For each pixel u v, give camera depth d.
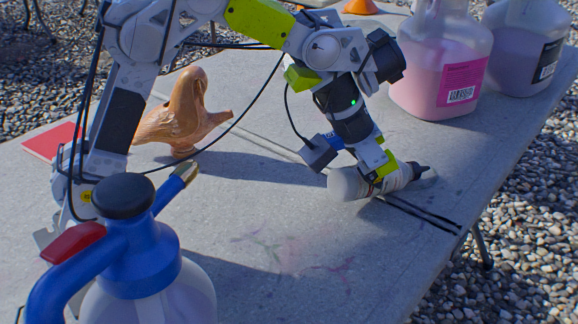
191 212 0.740
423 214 0.750
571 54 1.276
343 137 0.671
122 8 0.475
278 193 0.781
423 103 0.956
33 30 3.466
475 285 1.596
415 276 0.642
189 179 0.434
